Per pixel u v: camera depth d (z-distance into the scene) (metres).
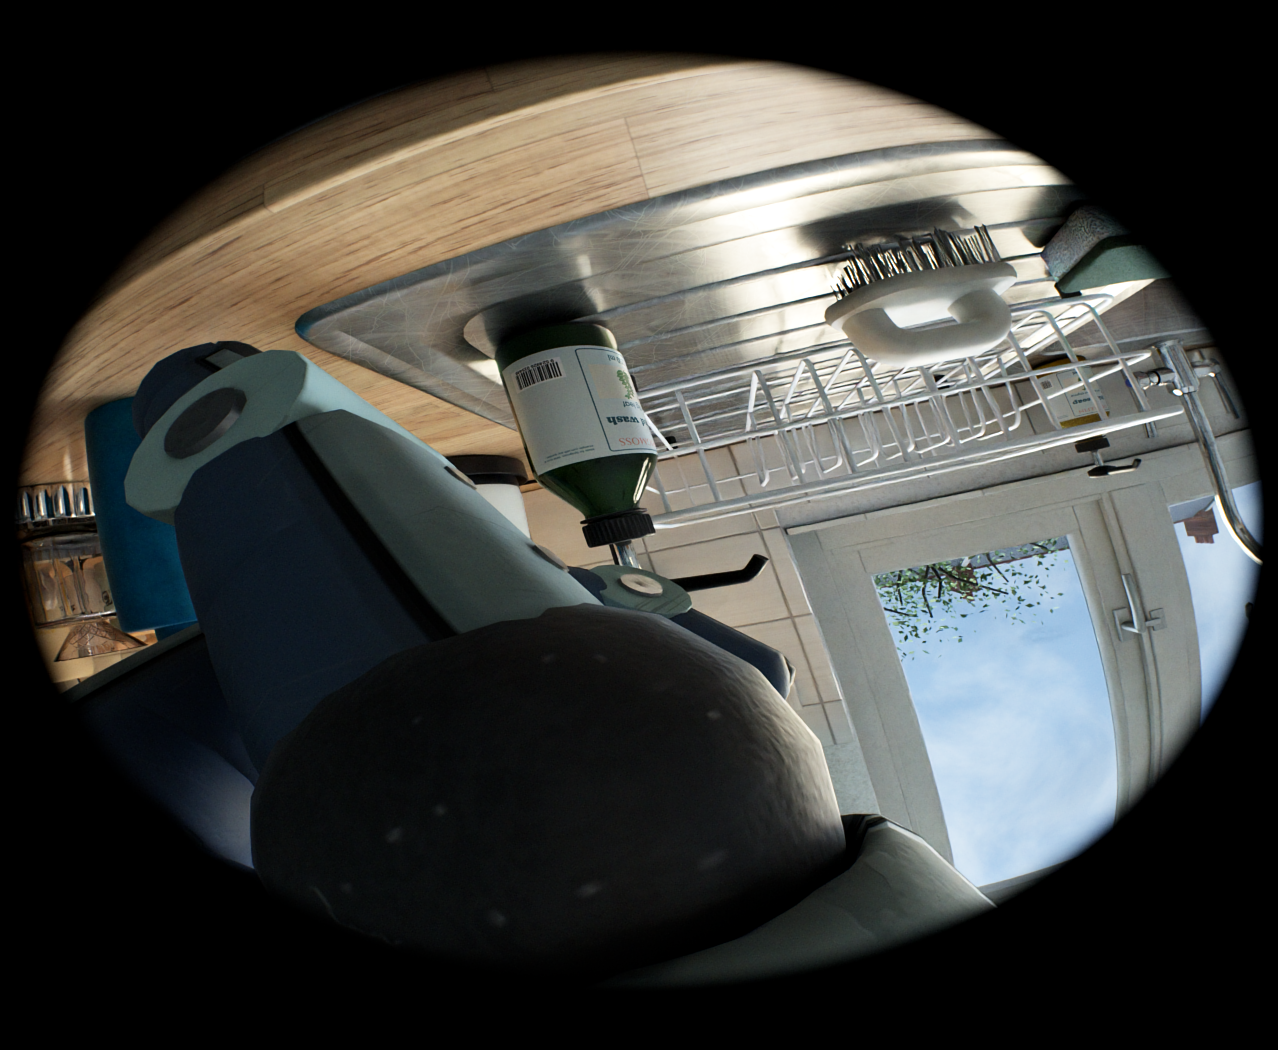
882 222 0.201
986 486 0.655
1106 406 0.513
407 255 0.161
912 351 0.221
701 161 0.142
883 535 0.745
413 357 0.238
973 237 0.224
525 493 0.751
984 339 0.217
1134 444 0.618
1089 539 0.713
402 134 0.113
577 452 0.232
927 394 0.294
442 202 0.139
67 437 0.218
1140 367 0.609
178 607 0.196
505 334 0.246
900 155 0.146
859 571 0.771
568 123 0.117
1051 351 0.497
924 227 0.209
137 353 0.171
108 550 0.197
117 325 0.149
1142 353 0.272
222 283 0.148
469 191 0.137
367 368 0.236
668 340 0.297
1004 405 0.642
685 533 0.711
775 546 0.691
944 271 0.206
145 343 0.167
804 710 0.681
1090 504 0.714
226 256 0.135
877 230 0.207
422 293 0.182
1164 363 0.514
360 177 0.120
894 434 0.298
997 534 0.738
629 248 0.183
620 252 0.185
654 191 0.154
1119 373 0.615
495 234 0.161
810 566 0.762
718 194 0.157
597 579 0.054
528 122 0.113
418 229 0.149
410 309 0.194
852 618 0.757
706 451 0.708
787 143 0.138
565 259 0.182
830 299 0.273
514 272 0.184
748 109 0.120
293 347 0.203
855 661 0.749
